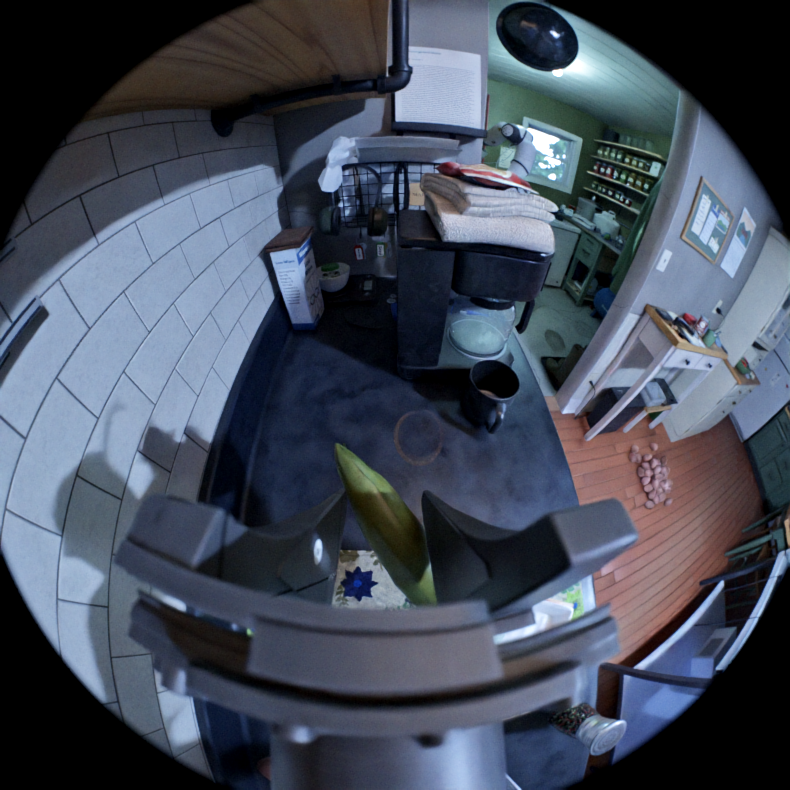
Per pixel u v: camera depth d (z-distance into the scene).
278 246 0.449
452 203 0.274
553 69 0.212
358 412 0.493
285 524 0.075
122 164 0.078
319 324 0.658
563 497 0.381
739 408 1.231
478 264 0.323
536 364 1.833
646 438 1.401
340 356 0.583
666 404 1.186
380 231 0.490
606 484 1.235
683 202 0.356
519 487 0.399
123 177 0.090
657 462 1.222
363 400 0.509
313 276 0.583
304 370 0.559
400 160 0.412
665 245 0.548
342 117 0.376
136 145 0.079
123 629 0.079
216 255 0.323
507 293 0.359
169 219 0.194
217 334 0.360
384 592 0.304
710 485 1.040
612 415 1.173
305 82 0.170
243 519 0.361
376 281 0.791
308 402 0.507
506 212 0.256
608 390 1.275
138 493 0.178
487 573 0.051
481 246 0.300
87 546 0.086
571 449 1.399
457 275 0.346
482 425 0.474
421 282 0.354
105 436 0.142
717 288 0.588
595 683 0.152
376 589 0.306
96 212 0.080
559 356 1.897
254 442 0.445
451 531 0.083
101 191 0.072
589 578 0.285
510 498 0.389
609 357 1.140
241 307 0.431
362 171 0.441
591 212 1.918
